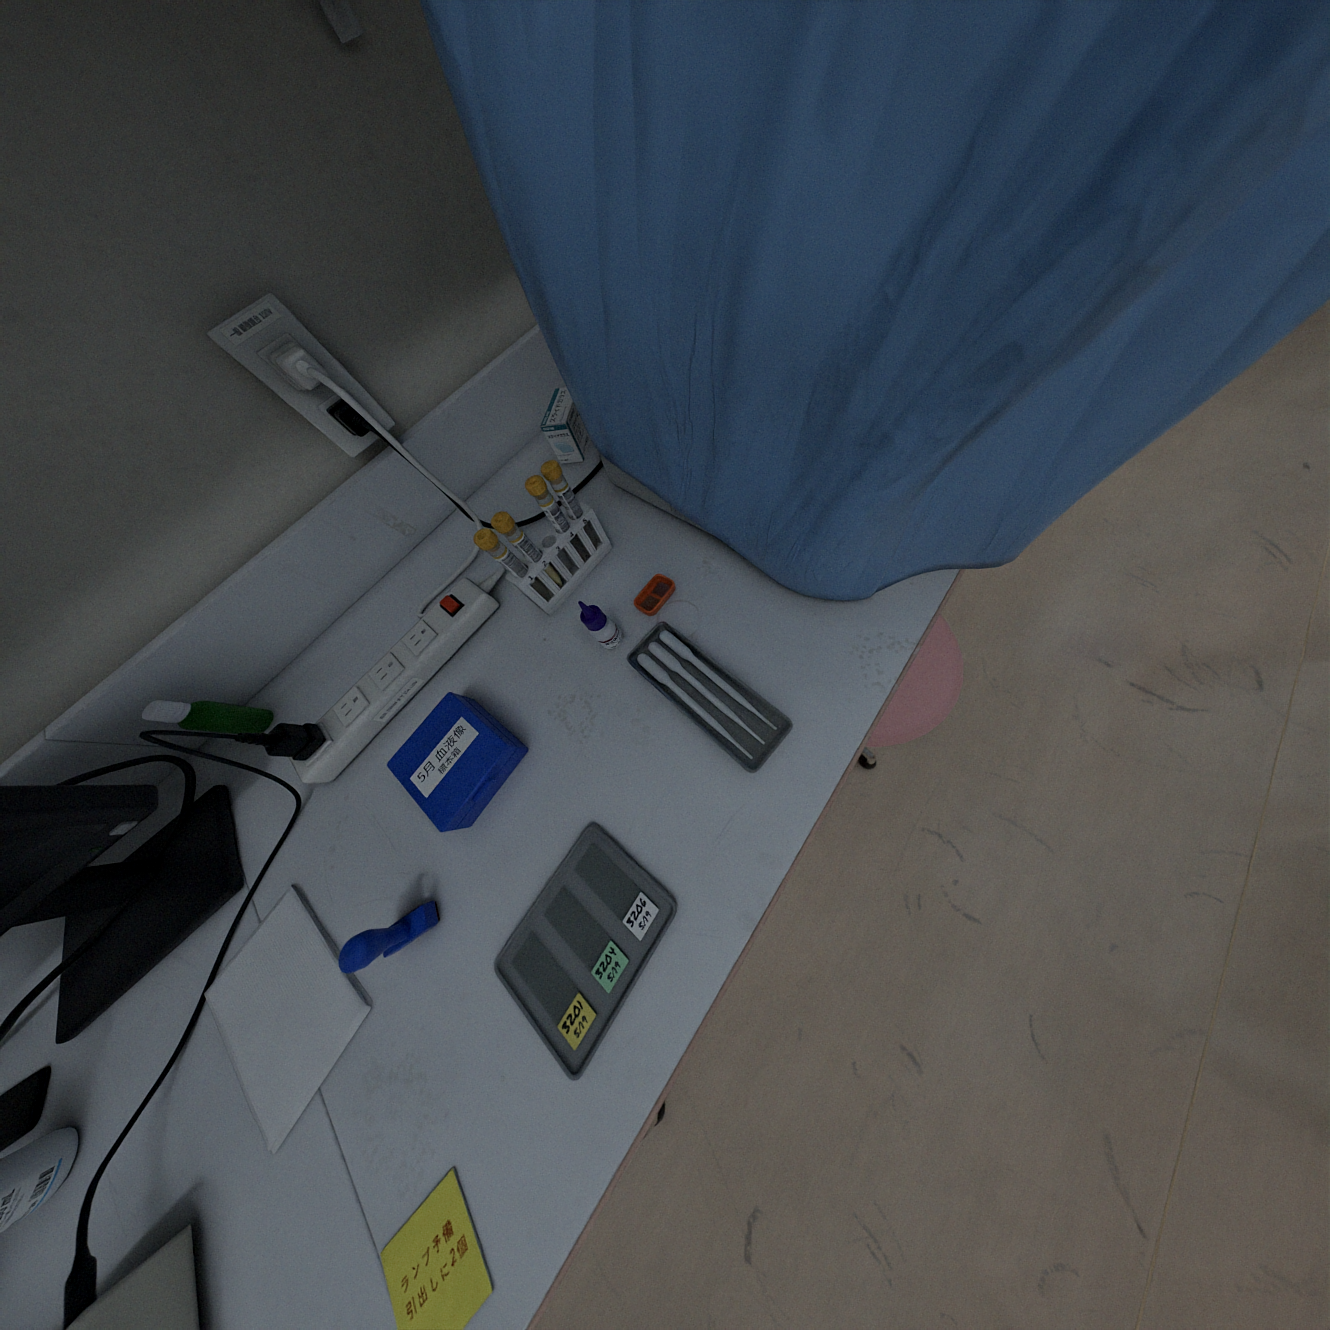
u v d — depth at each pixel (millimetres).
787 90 133
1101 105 91
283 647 421
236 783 374
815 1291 613
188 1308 207
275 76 258
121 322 260
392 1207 214
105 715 337
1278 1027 630
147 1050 281
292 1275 211
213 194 262
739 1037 765
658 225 189
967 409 142
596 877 265
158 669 349
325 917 296
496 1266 196
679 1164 706
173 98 235
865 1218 634
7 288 226
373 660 409
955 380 140
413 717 363
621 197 189
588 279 224
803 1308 608
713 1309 626
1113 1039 662
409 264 358
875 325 153
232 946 302
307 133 279
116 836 264
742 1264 640
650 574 379
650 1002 230
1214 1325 530
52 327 242
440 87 318
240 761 386
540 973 247
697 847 262
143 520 311
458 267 388
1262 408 1128
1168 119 81
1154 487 1091
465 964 261
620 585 381
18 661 298
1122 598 977
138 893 329
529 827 293
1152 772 810
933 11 104
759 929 235
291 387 326
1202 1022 649
